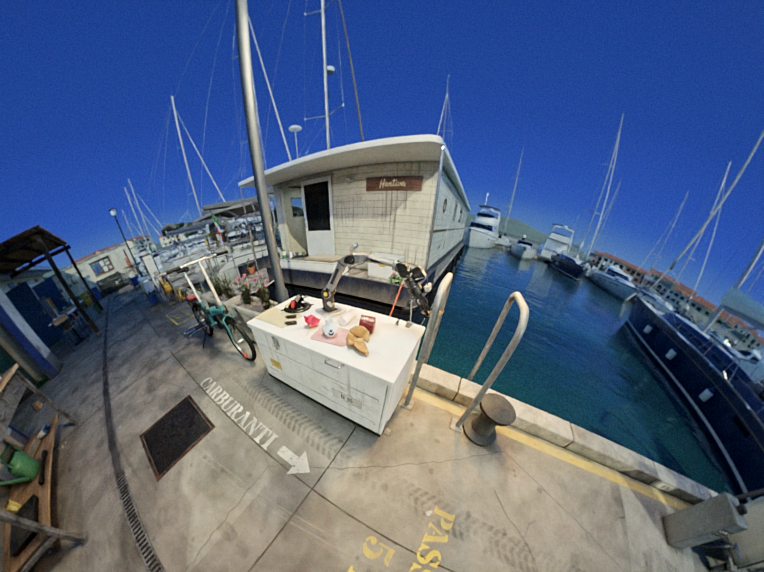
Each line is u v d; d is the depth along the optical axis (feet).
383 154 6.587
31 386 2.204
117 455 3.125
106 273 20.128
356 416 3.739
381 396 2.895
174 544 2.121
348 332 3.249
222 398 4.625
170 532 2.250
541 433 3.358
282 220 13.789
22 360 3.922
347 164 8.288
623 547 1.327
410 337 3.296
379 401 3.003
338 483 3.169
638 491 1.878
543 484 2.703
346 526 2.633
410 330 3.469
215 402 4.528
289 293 11.957
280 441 3.785
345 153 6.535
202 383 5.047
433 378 4.504
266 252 18.116
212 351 6.239
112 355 6.527
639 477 1.995
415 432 3.882
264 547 2.338
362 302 9.354
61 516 1.687
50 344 8.760
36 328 7.269
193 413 4.235
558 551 1.790
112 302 15.766
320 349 3.081
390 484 3.125
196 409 4.333
